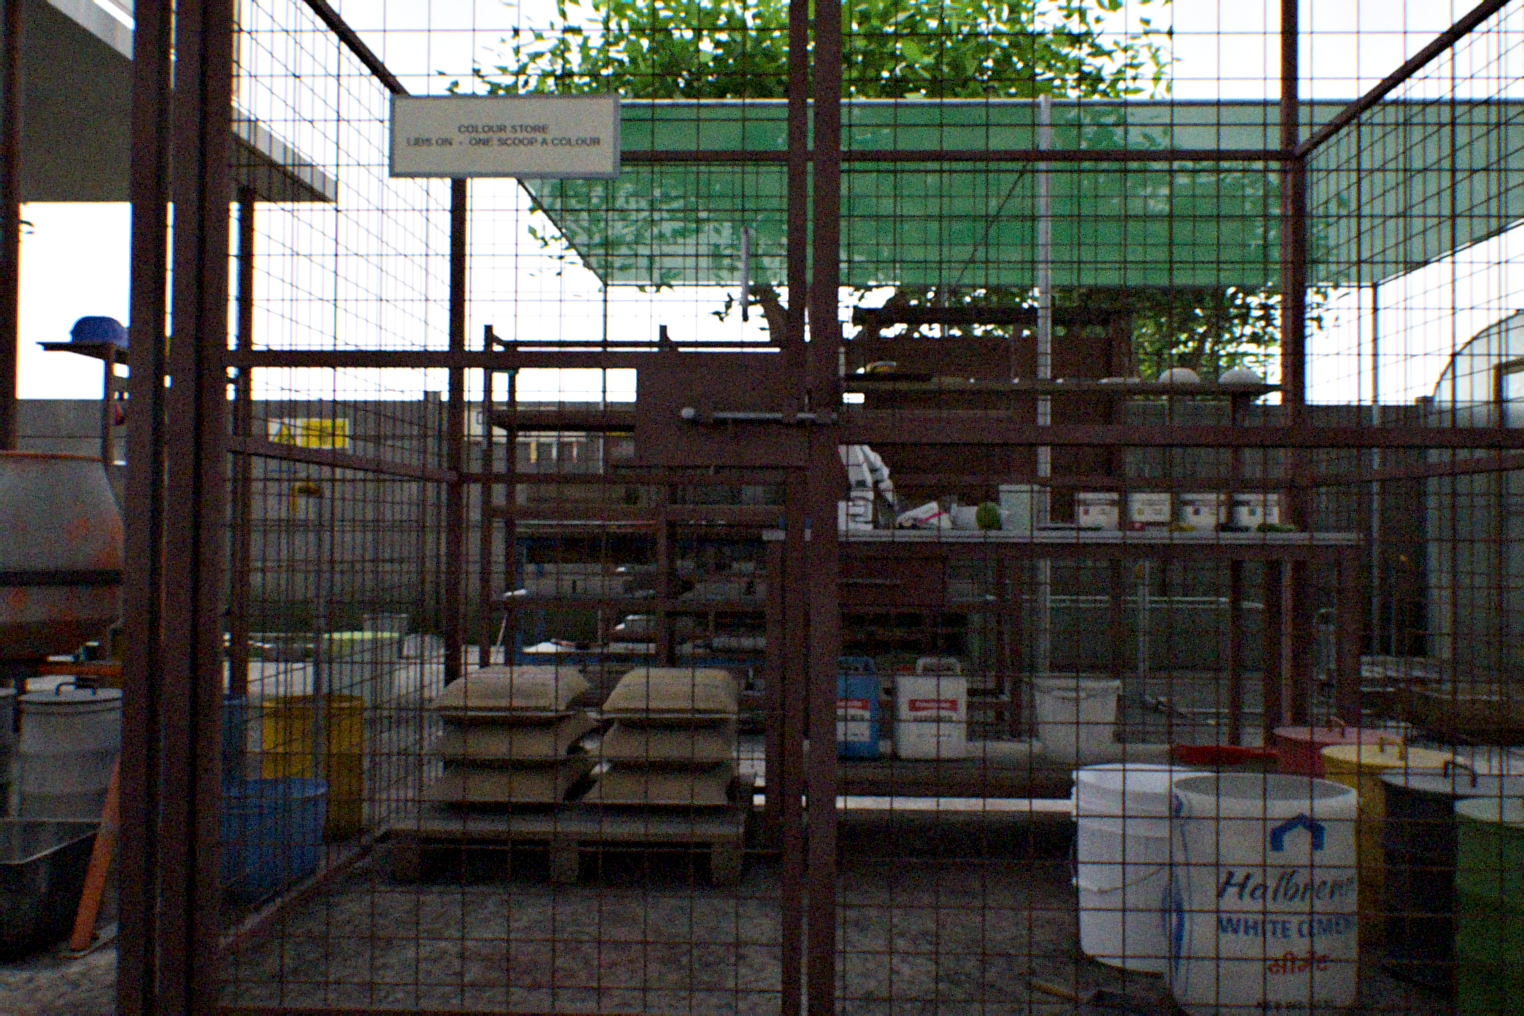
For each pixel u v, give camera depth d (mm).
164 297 2209
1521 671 8365
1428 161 6120
